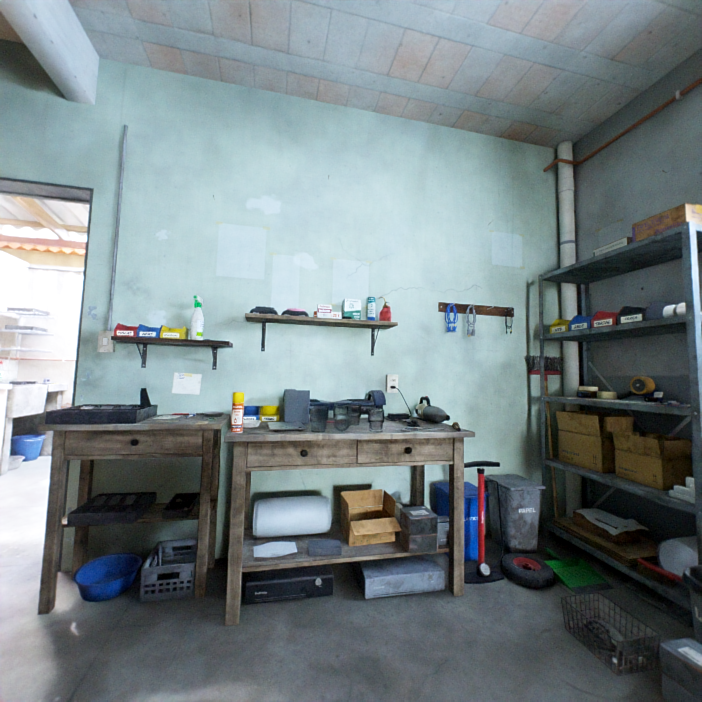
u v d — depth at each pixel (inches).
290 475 81.69
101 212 76.64
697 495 57.25
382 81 83.48
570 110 90.92
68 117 76.50
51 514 59.18
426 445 66.91
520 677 48.10
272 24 70.34
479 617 60.03
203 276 80.51
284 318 76.27
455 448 67.88
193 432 65.44
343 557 64.10
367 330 88.53
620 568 69.35
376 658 50.81
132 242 77.62
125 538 73.17
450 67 79.19
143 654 50.39
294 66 79.96
